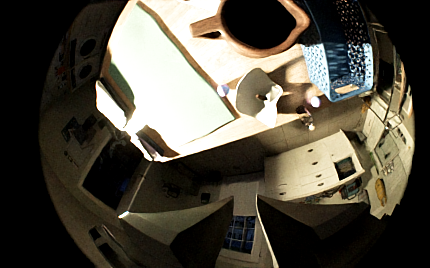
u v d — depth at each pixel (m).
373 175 0.505
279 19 0.108
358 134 1.069
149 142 0.604
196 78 0.308
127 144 2.406
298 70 0.238
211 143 0.513
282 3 0.058
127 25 0.154
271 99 0.302
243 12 0.138
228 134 0.455
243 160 2.153
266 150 1.841
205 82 0.314
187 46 0.244
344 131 1.210
